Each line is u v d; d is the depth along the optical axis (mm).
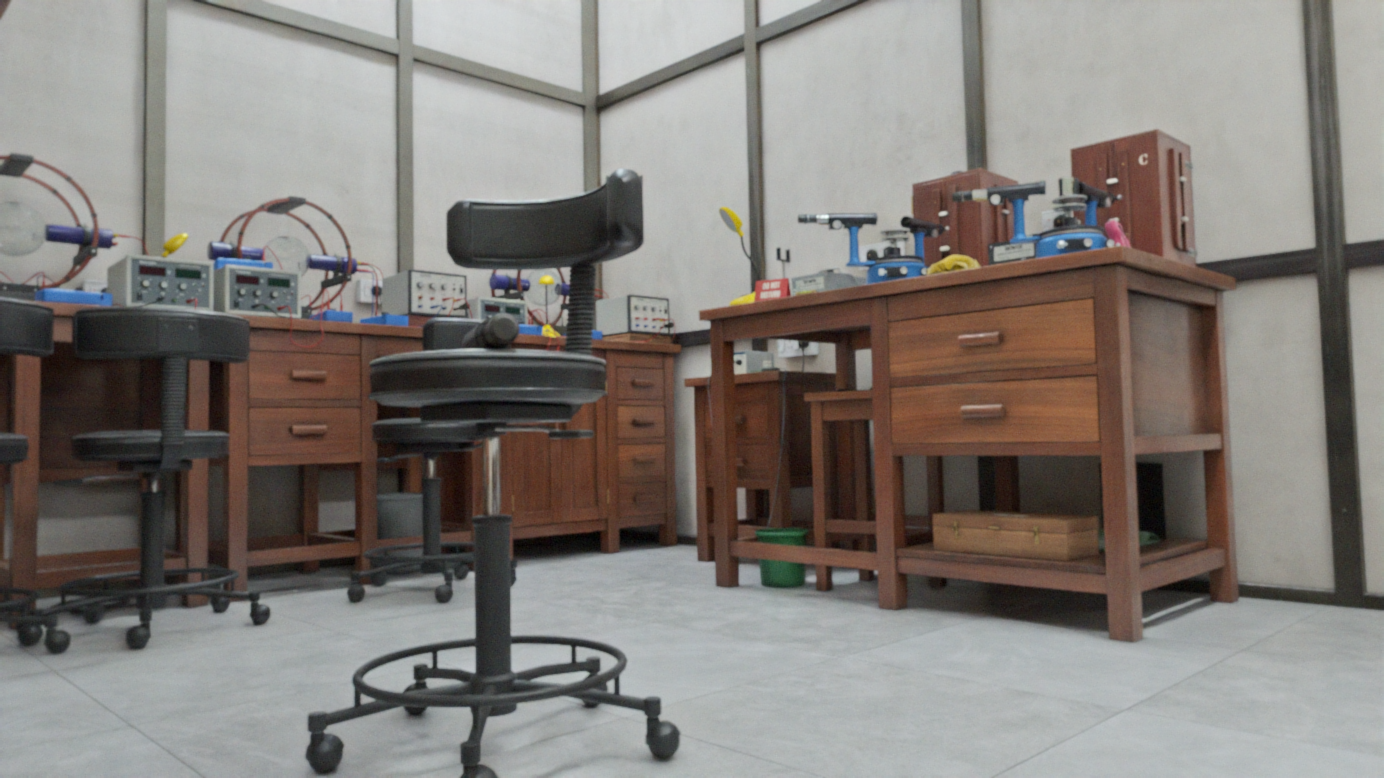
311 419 3178
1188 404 2565
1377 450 2496
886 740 1510
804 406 3593
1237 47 2755
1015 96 3239
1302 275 2626
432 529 3104
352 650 2248
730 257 4170
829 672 1947
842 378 3545
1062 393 2282
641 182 1574
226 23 3640
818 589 2952
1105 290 2213
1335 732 1503
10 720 1725
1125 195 2632
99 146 3327
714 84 4265
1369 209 2520
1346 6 2567
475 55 4387
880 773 1365
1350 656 1989
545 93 4615
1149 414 2381
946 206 3017
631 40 4679
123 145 3378
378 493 3955
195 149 3541
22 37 3189
